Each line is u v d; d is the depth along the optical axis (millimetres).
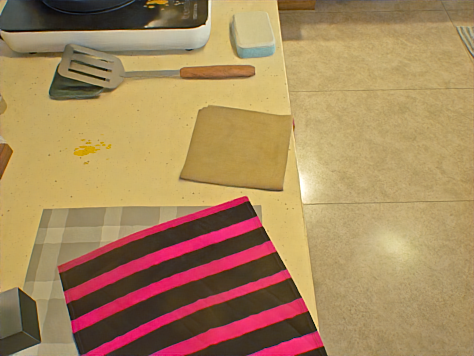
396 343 1303
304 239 538
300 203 569
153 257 522
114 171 601
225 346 461
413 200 1598
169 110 668
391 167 1687
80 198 575
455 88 1941
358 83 1963
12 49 728
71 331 474
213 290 498
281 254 527
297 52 2092
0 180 593
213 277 508
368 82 1967
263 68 724
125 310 480
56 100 683
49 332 473
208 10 724
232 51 750
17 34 692
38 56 745
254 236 539
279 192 579
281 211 562
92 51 707
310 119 1836
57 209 565
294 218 556
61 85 694
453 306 1368
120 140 634
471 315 1351
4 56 746
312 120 1833
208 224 549
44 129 647
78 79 662
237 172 590
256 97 684
